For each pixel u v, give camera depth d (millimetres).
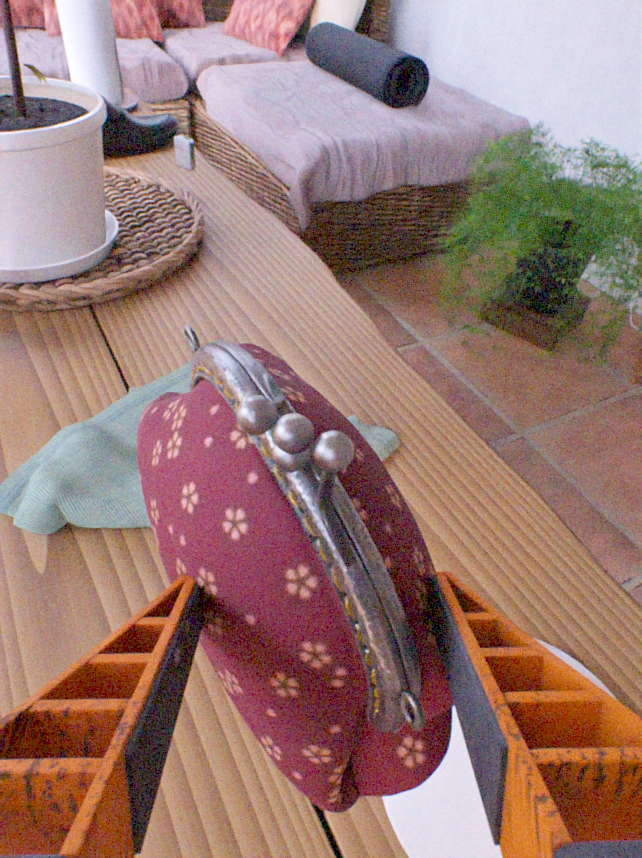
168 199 1002
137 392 653
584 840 87
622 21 1715
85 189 748
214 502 132
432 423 660
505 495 589
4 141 642
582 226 1701
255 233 969
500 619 121
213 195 1068
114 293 784
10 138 643
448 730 153
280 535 123
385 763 152
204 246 925
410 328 1772
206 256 902
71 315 762
